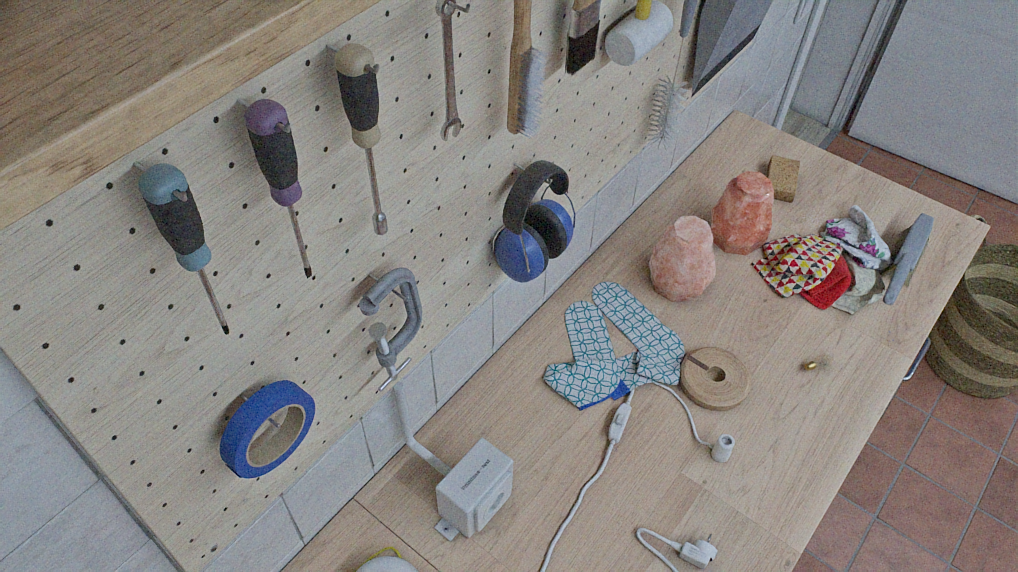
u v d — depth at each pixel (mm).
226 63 332
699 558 1201
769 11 1763
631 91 1320
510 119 978
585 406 1398
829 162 1804
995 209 2975
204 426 855
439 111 909
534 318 1522
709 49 1399
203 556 984
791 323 1518
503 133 1051
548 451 1346
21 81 311
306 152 766
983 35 2688
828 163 1802
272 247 797
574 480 1313
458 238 1098
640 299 1552
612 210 1599
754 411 1397
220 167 689
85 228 611
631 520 1271
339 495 1254
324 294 910
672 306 1542
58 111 300
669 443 1357
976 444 2361
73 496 779
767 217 1571
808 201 1725
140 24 336
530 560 1229
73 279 626
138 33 332
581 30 989
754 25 1540
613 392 1415
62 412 686
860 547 2164
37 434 703
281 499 1113
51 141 290
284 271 831
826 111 3234
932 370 2524
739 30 1462
